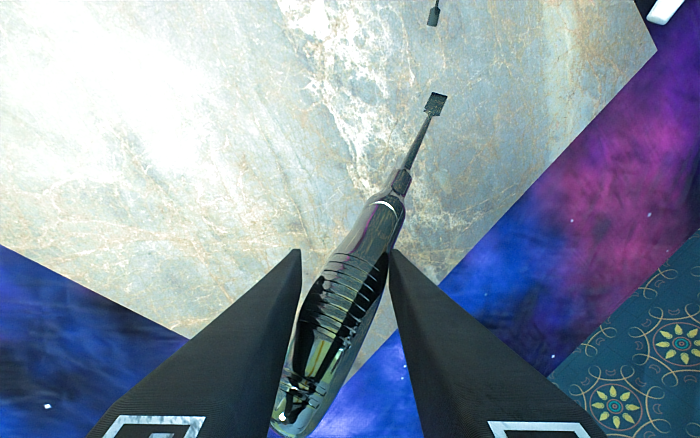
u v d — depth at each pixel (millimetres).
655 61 455
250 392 74
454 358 77
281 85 361
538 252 518
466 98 412
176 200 376
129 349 421
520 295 538
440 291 112
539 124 445
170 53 330
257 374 80
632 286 590
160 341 427
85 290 386
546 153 462
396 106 396
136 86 333
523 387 67
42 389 413
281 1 337
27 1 295
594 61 434
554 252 525
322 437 542
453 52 390
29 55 307
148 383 69
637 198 527
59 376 412
